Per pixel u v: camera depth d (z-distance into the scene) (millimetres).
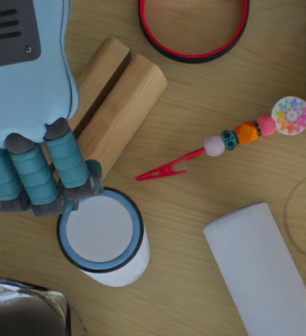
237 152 683
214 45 696
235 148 683
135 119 671
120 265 514
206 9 701
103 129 653
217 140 670
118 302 667
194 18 700
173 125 687
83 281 670
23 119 440
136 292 668
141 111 672
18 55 437
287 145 683
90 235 517
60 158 453
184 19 700
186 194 679
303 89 690
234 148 683
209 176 681
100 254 515
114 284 634
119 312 666
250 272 622
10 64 438
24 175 457
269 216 638
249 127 670
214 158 683
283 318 615
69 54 698
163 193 679
